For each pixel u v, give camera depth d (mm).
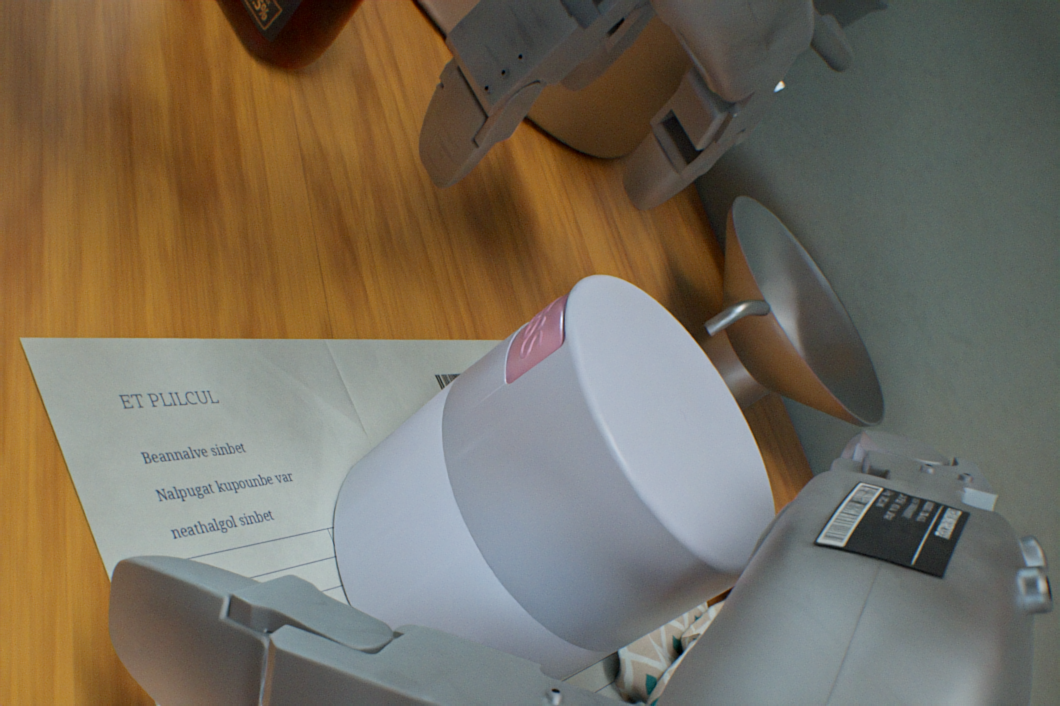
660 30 452
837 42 421
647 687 320
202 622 148
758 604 118
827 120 616
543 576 224
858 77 605
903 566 120
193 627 150
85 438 226
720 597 418
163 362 253
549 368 217
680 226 613
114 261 259
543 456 215
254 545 247
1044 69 524
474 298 386
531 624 234
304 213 330
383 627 143
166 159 293
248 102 337
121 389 240
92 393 233
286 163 336
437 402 253
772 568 124
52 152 261
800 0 269
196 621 149
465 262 394
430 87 447
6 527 203
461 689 129
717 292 605
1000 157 533
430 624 245
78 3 297
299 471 270
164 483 236
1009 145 530
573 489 212
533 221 459
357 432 296
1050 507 485
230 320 280
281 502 260
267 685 135
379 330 330
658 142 370
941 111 562
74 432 224
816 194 612
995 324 520
